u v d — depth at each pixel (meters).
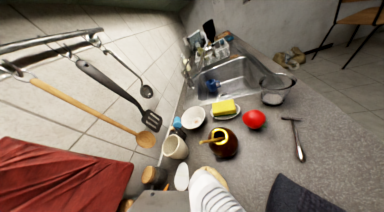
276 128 0.262
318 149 0.197
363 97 0.778
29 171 0.108
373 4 0.919
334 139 0.194
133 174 0.277
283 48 1.383
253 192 0.203
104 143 0.233
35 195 0.113
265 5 1.082
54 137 0.167
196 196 0.058
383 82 0.769
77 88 0.211
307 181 0.177
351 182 0.152
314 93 0.272
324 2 0.984
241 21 1.225
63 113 0.184
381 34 1.031
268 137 0.257
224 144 0.232
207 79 0.793
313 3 1.005
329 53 1.214
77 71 0.217
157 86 0.480
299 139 0.223
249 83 0.628
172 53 0.749
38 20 0.177
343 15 1.029
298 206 0.155
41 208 0.115
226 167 0.258
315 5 1.014
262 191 0.197
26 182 0.107
